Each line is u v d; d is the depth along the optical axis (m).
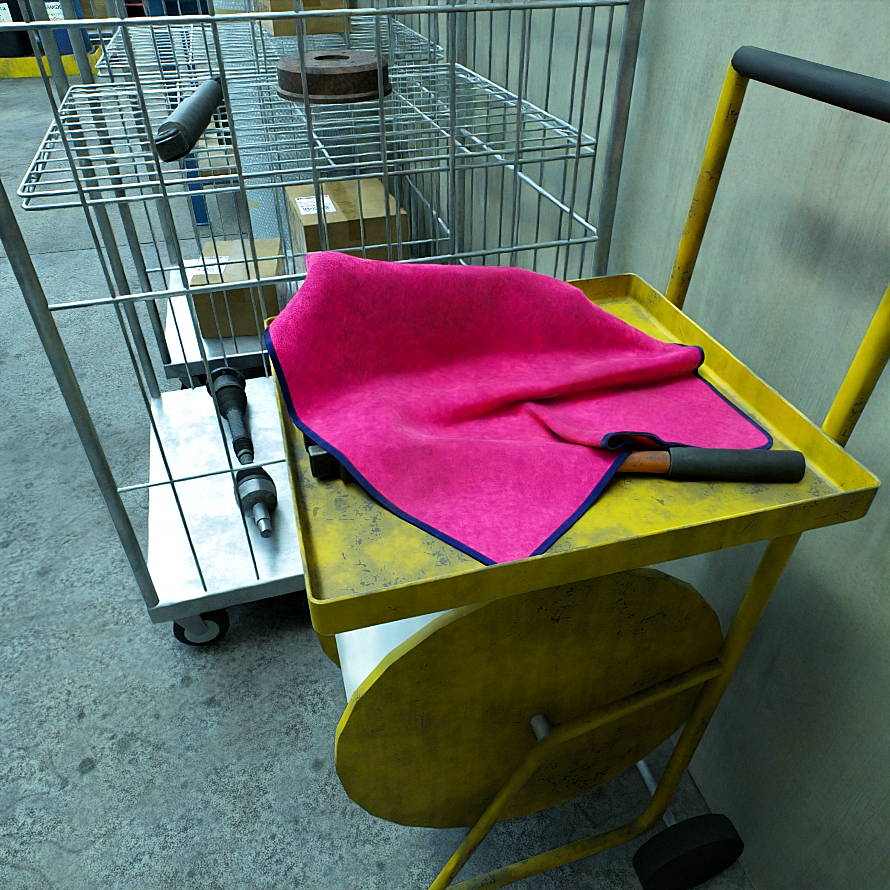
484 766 0.815
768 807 0.946
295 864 1.040
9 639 1.359
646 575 0.682
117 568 1.503
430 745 0.756
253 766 1.158
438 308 0.630
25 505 1.661
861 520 0.704
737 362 0.673
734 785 1.020
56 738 1.198
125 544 1.116
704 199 0.711
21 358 2.197
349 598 0.445
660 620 0.732
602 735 0.847
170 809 1.103
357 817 1.093
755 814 0.979
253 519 1.380
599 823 1.085
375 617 0.462
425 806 0.834
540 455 0.573
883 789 0.736
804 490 0.573
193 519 1.380
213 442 1.577
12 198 3.385
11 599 1.437
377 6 0.797
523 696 0.748
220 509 1.403
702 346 0.724
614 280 0.830
